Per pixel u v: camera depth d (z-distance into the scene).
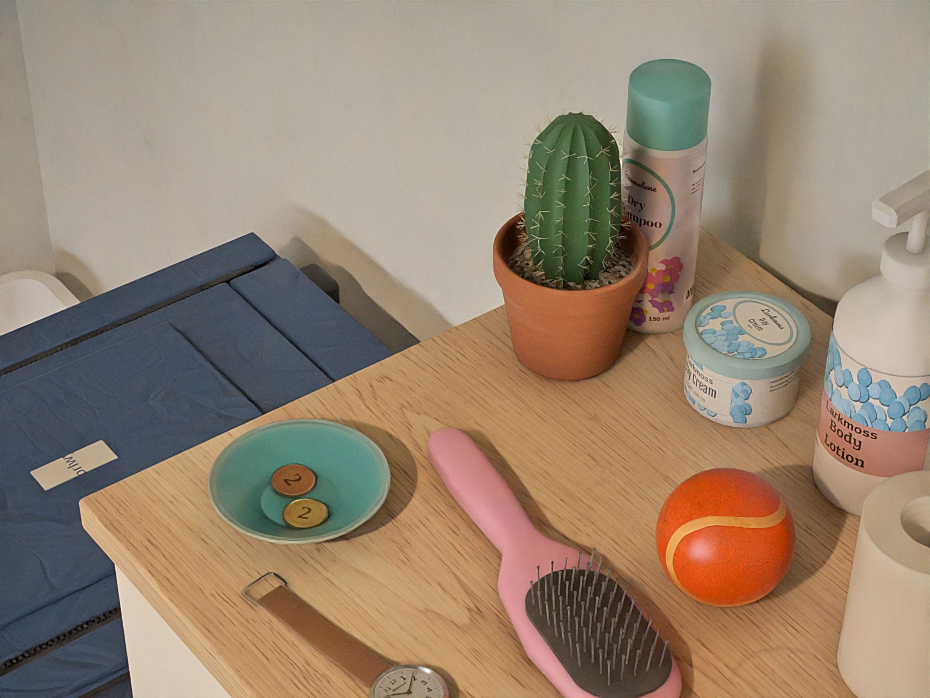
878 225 1.264
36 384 1.642
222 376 1.651
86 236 2.368
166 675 1.201
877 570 1.007
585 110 1.470
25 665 1.430
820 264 1.323
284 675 1.071
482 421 1.222
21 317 2.383
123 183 2.218
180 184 2.096
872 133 1.237
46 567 1.489
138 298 1.741
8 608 1.458
